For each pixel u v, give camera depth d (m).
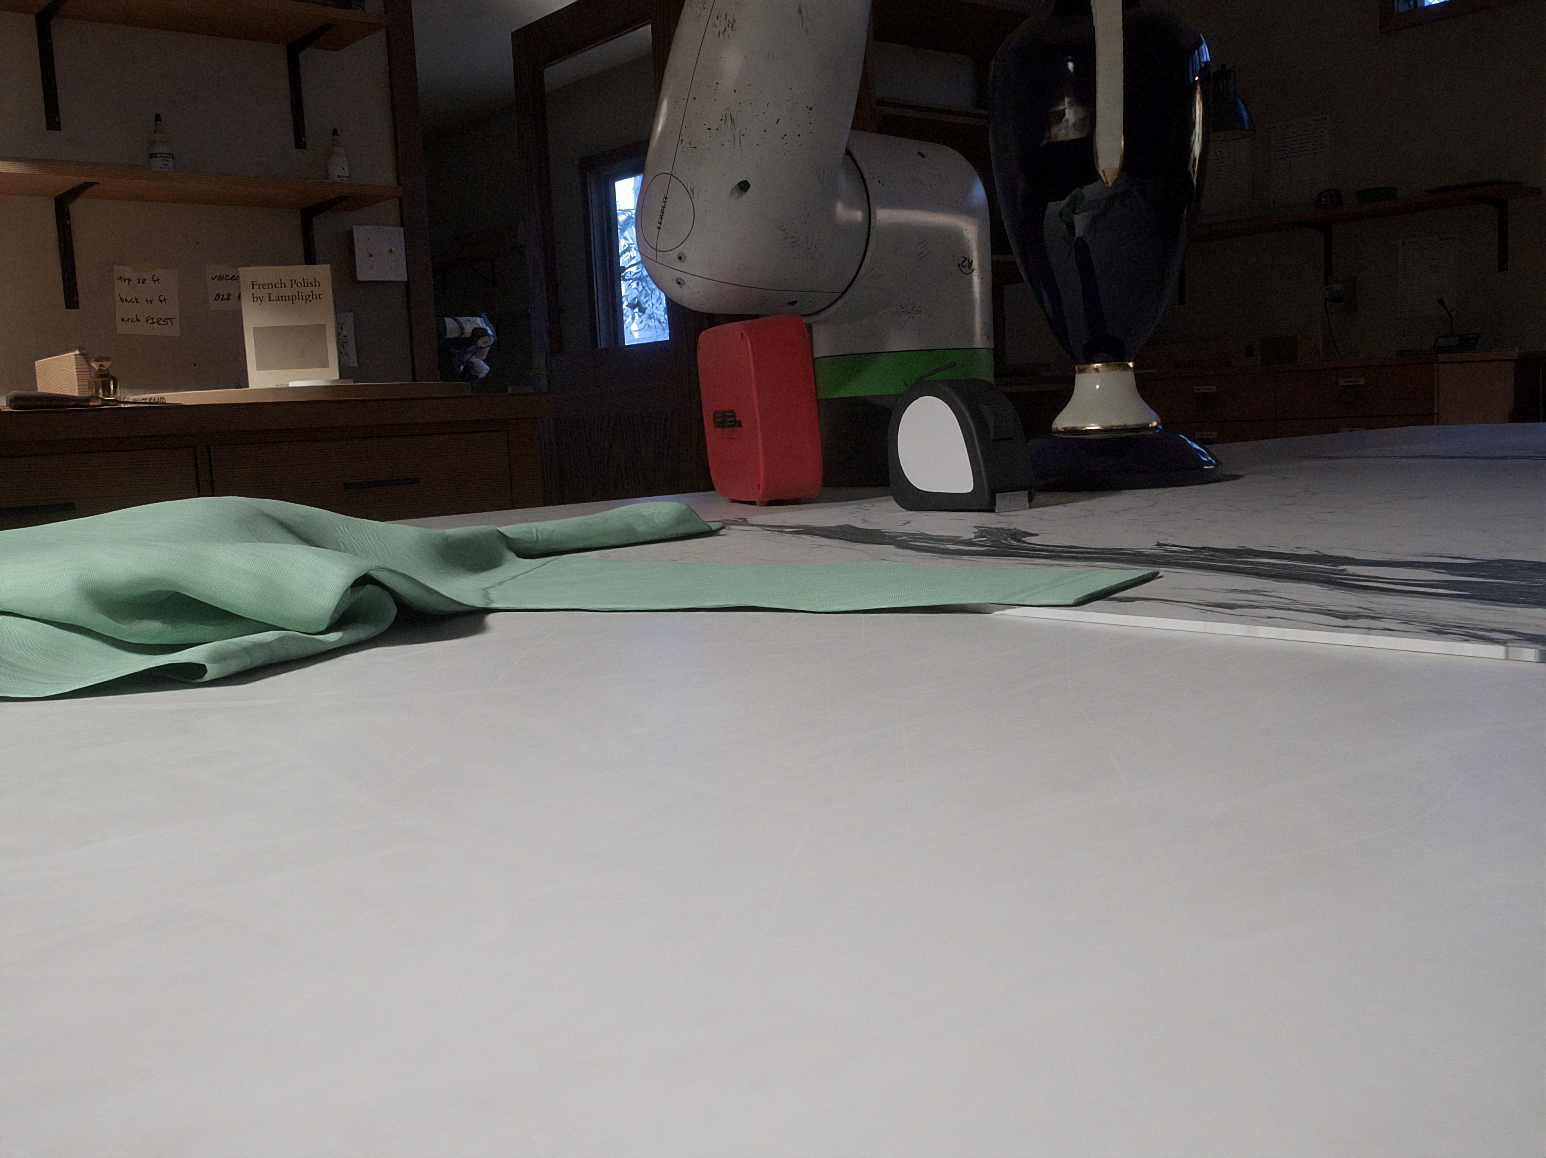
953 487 0.740
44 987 0.159
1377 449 1.195
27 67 2.758
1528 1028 0.130
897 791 0.221
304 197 2.951
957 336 1.071
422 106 7.698
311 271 2.808
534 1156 0.117
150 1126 0.125
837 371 1.091
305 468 2.460
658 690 0.314
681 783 0.233
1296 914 0.161
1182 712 0.266
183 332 2.966
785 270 0.959
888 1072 0.128
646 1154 0.116
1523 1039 0.128
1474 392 3.728
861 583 0.443
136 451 2.286
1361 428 3.748
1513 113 3.999
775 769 0.239
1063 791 0.217
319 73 3.115
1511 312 4.061
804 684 0.312
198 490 2.357
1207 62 0.852
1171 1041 0.131
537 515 0.939
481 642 0.397
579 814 0.218
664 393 4.072
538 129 4.445
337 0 3.004
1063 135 0.835
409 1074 0.133
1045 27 0.839
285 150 3.078
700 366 0.972
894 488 0.776
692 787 0.230
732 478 0.941
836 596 0.428
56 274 2.810
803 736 0.262
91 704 0.332
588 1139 0.119
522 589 0.492
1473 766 0.219
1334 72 4.366
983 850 0.190
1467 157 4.104
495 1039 0.139
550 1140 0.119
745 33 0.890
